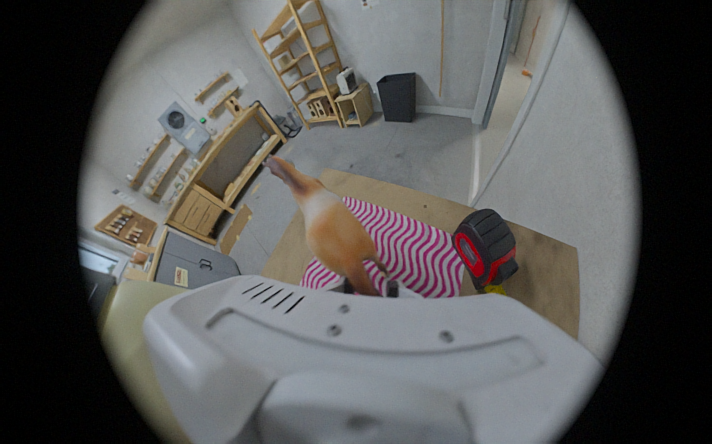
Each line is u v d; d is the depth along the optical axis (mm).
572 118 113
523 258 131
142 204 933
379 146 1517
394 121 1662
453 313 56
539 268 116
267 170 2293
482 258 114
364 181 290
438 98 1357
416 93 1454
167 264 550
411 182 1154
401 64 1265
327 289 96
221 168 2075
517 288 120
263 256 1323
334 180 323
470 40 757
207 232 1715
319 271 224
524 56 1549
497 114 1196
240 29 1423
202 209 1594
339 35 1246
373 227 233
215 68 1416
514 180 332
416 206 226
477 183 939
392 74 1385
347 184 302
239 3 1038
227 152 2093
